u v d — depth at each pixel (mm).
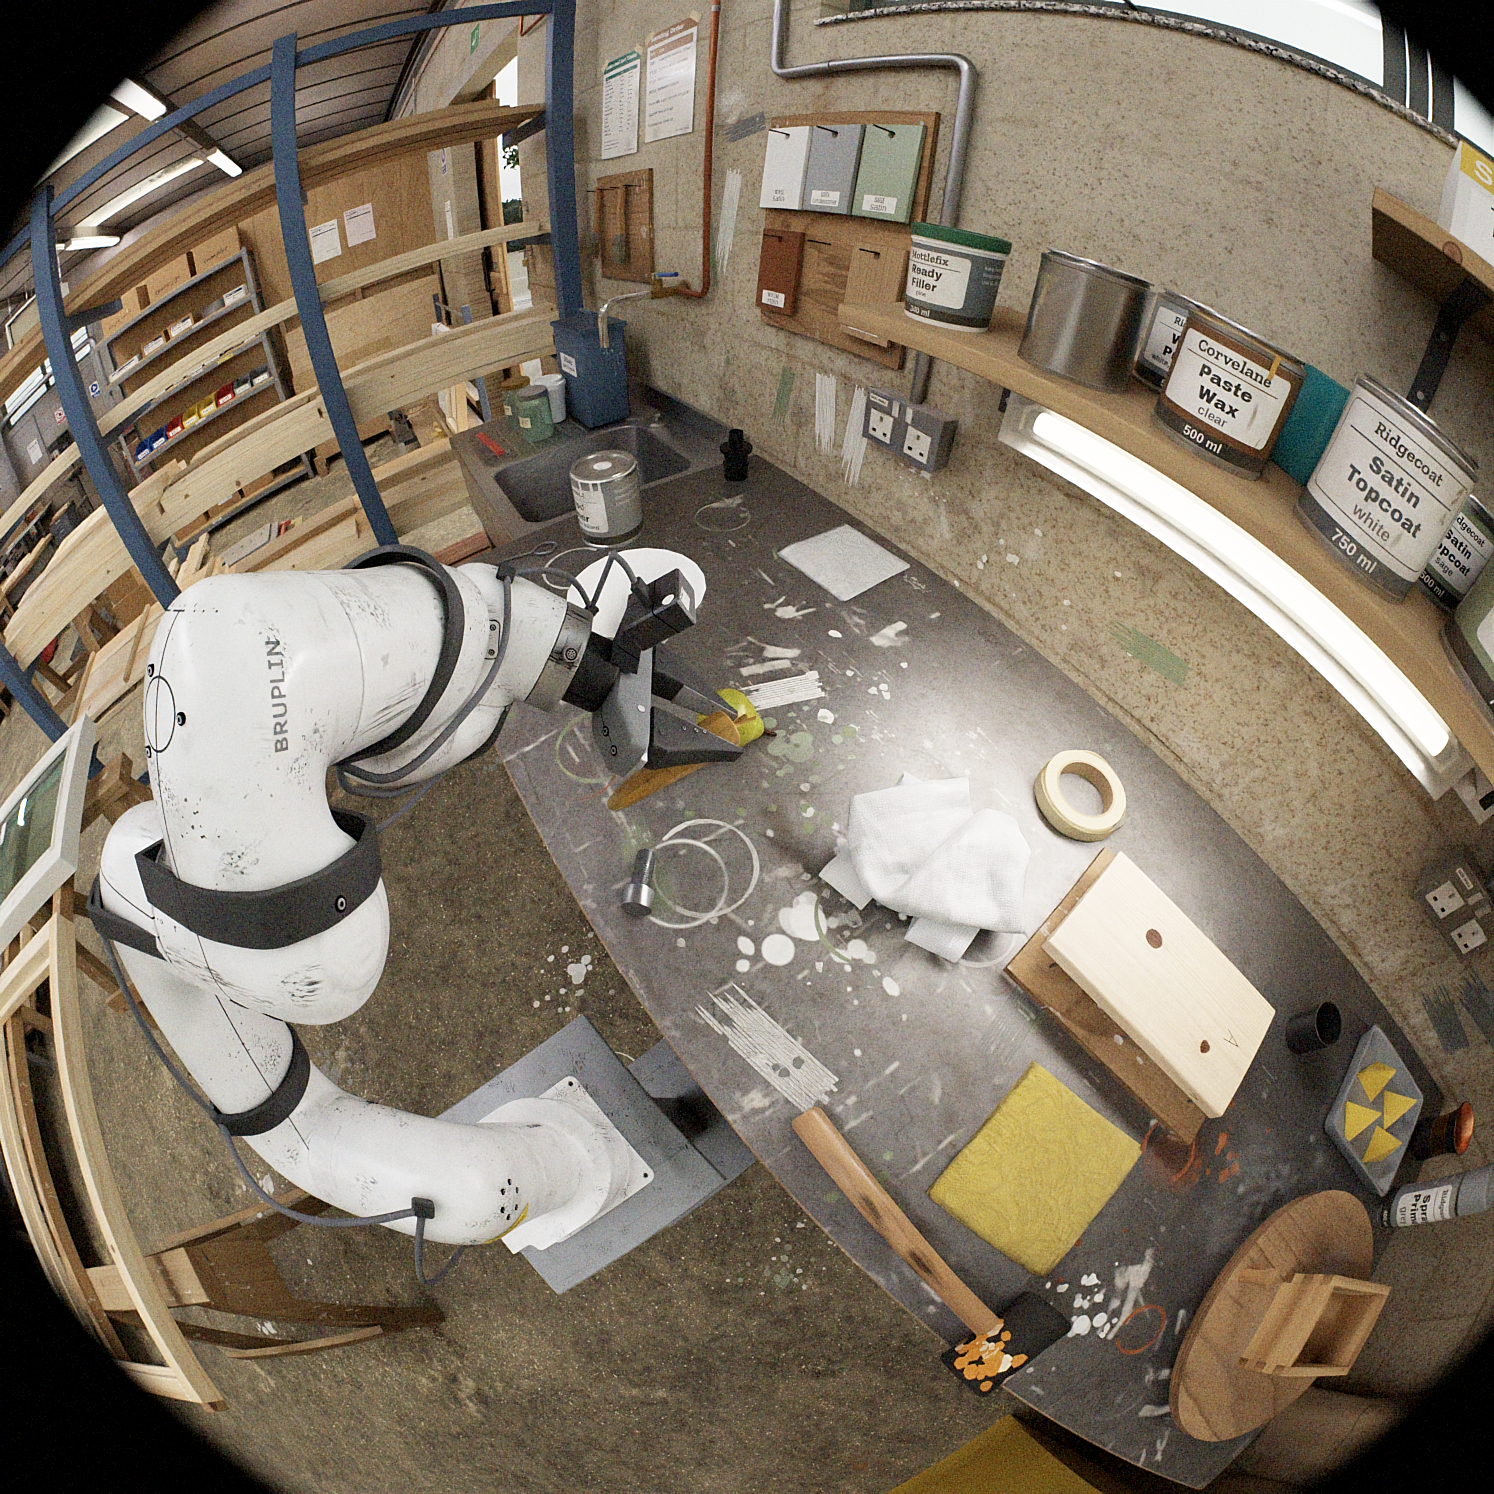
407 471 1522
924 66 356
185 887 102
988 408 649
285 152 401
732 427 1120
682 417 1236
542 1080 451
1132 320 286
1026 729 701
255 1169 730
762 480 1037
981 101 357
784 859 576
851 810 558
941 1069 451
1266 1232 267
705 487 1011
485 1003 1195
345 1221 137
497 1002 1202
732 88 550
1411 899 390
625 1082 461
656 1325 750
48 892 389
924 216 525
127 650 1000
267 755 119
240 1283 254
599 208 989
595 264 1194
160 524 823
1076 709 728
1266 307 306
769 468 1070
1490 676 157
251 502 2618
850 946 523
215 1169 666
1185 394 268
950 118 400
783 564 872
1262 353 209
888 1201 355
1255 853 596
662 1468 447
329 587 157
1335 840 483
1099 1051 446
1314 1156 335
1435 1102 314
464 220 2010
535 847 1474
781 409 973
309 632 137
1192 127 224
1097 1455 376
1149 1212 342
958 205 487
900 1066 453
